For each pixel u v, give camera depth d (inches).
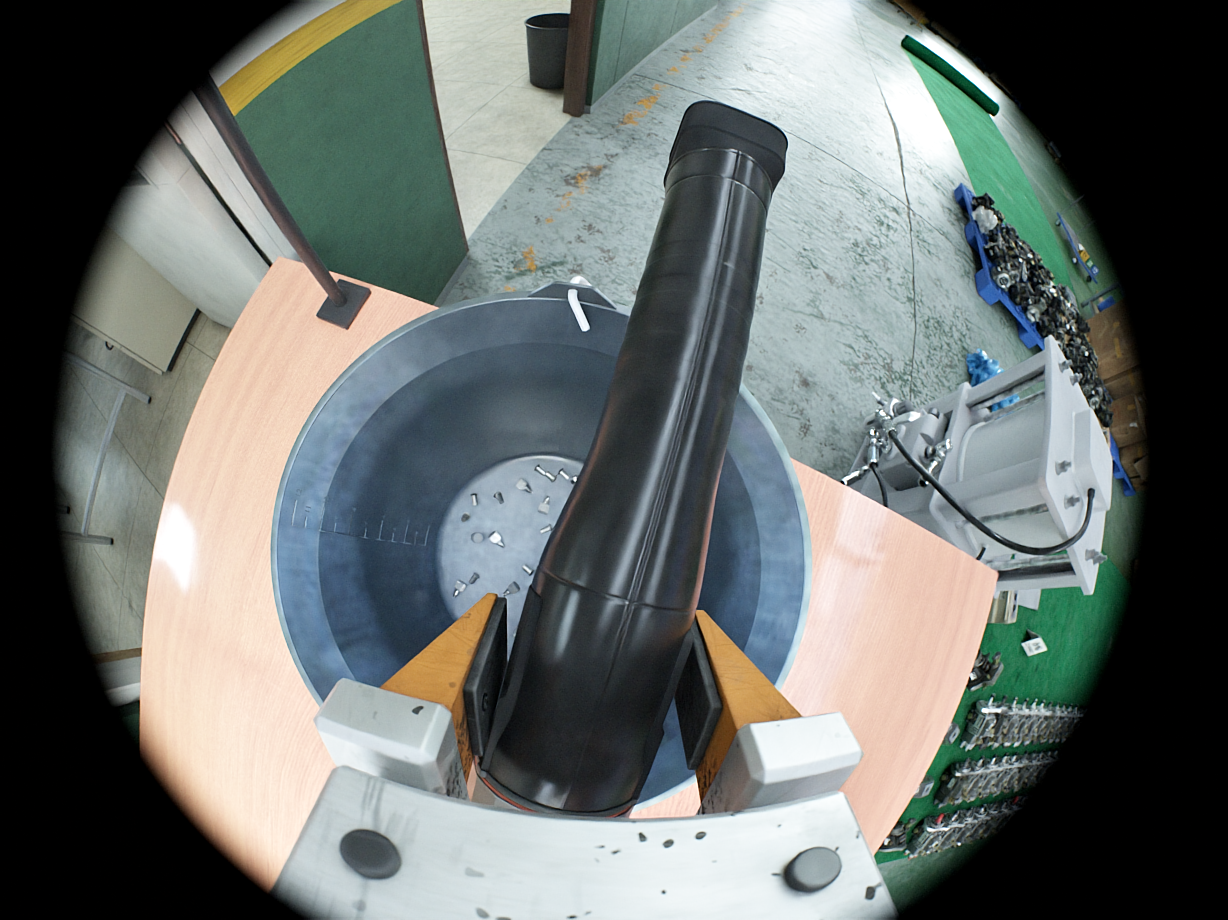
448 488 16.83
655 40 64.07
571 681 2.64
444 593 16.98
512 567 17.53
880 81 89.32
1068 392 19.89
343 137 20.45
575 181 57.20
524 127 59.52
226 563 16.04
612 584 2.70
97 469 32.05
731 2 92.72
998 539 23.75
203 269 25.29
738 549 11.79
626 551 2.73
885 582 19.07
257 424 17.71
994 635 42.96
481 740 2.51
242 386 17.98
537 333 11.07
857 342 56.08
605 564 2.73
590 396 13.65
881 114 78.80
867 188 65.80
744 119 3.13
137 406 42.88
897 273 60.87
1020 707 37.84
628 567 2.71
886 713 17.54
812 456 51.53
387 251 34.52
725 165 3.08
